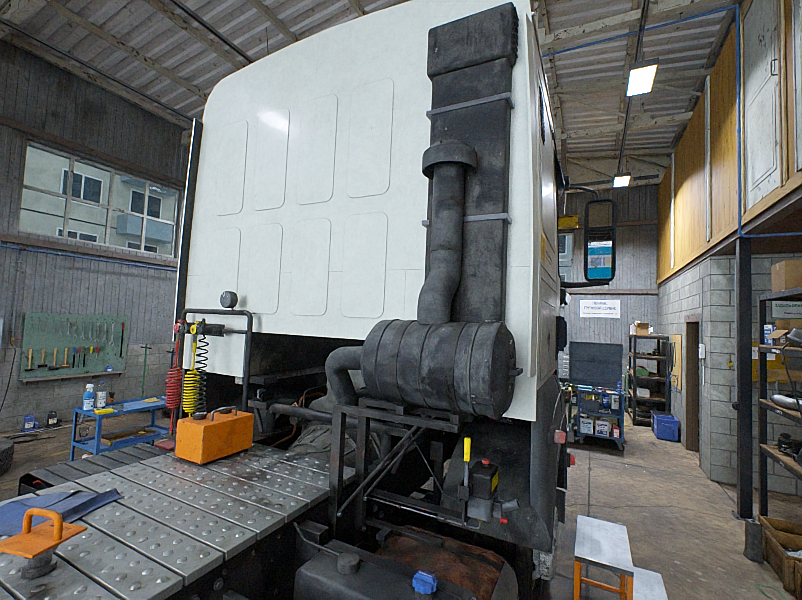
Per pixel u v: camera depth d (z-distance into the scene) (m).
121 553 1.113
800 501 4.222
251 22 5.313
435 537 1.730
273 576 1.377
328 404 2.604
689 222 5.890
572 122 8.161
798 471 2.824
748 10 3.699
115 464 2.022
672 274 7.224
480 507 1.549
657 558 3.052
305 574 1.260
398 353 1.462
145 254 7.055
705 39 5.466
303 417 2.355
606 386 6.340
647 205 8.954
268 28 5.388
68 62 5.849
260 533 1.270
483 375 1.294
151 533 1.227
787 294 3.042
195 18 4.283
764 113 3.300
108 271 6.518
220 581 1.168
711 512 3.879
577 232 9.608
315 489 1.587
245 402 2.308
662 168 8.860
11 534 1.176
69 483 1.549
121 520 1.295
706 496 4.259
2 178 5.325
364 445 1.760
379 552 1.620
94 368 6.316
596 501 4.026
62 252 5.952
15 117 5.439
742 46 3.807
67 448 4.875
